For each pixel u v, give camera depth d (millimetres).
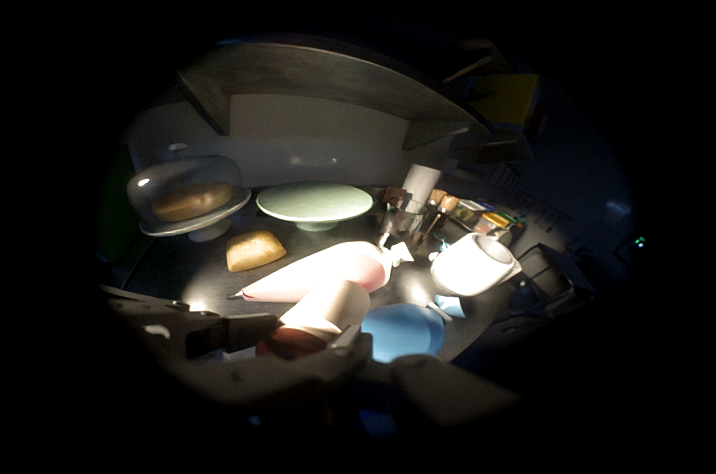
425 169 439
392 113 384
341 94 253
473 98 344
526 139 302
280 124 314
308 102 289
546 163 951
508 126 293
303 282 190
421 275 286
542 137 846
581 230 714
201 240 224
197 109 107
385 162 569
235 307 145
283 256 264
